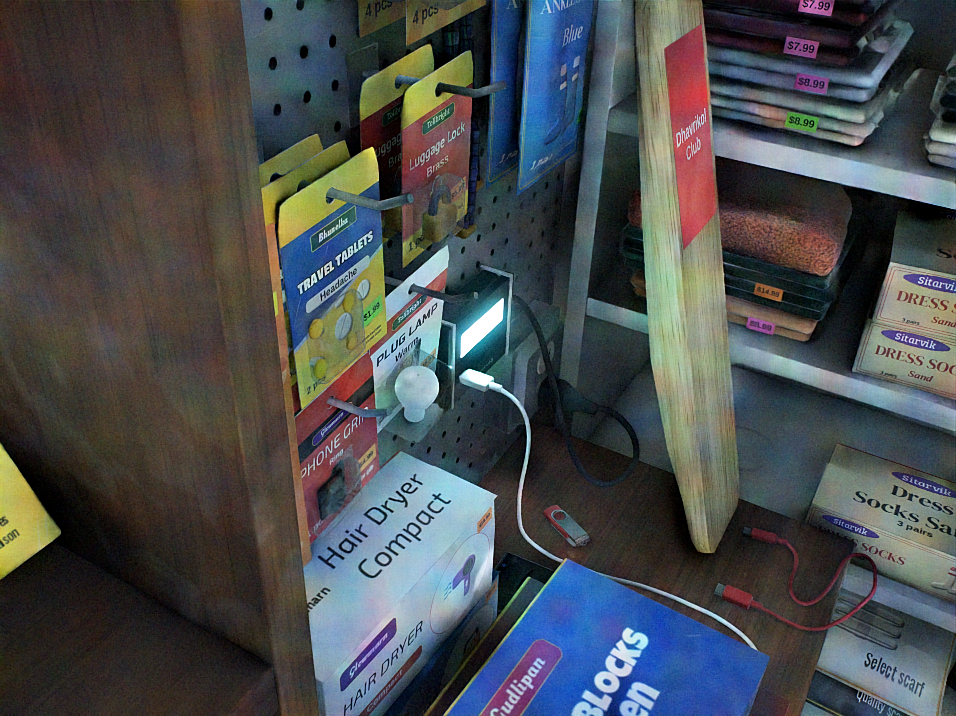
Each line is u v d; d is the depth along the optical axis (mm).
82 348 246
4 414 290
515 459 999
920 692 1010
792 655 796
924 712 1008
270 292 220
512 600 725
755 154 779
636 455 898
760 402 1183
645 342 1216
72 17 185
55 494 300
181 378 228
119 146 197
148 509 272
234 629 281
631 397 1183
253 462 236
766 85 776
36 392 272
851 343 883
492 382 753
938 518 929
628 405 1169
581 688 591
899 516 930
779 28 733
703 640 626
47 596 298
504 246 832
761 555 892
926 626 1070
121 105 190
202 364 221
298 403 573
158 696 269
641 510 939
